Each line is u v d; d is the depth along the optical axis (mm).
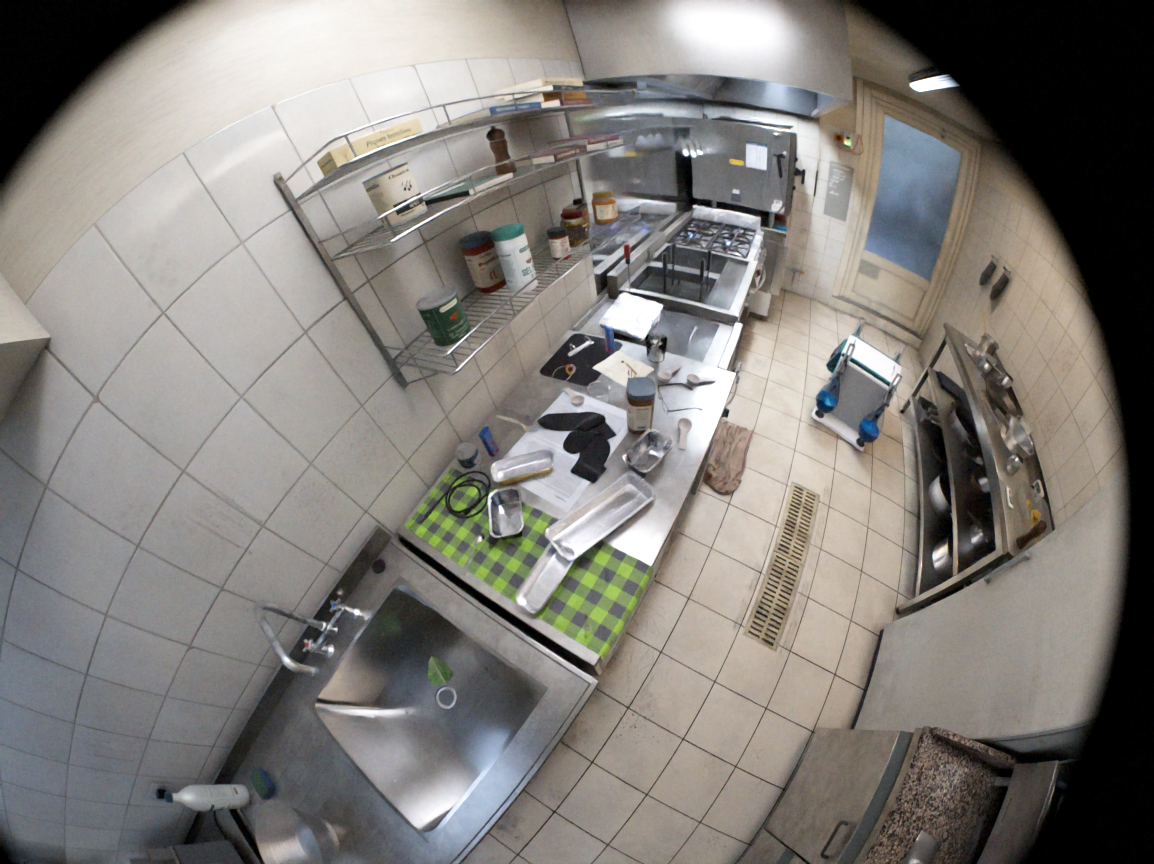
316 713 837
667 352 1235
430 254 754
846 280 1928
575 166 939
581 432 1066
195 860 416
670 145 1338
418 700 1086
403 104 427
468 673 1096
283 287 521
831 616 1264
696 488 1557
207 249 355
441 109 495
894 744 494
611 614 800
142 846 398
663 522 876
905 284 1454
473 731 996
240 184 324
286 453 704
